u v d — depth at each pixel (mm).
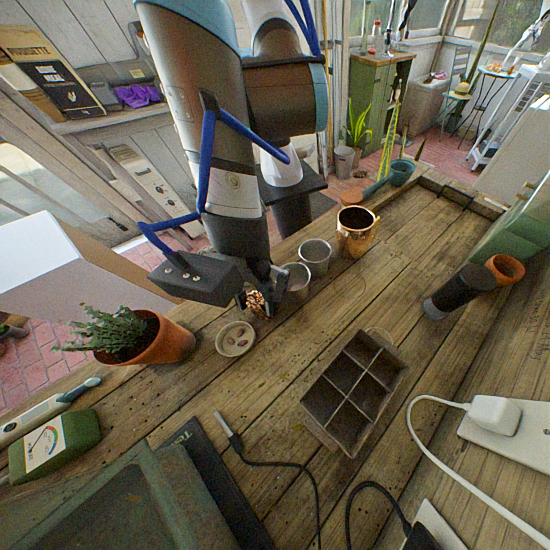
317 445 246
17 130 931
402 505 216
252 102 179
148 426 247
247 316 330
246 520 208
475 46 2348
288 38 173
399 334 328
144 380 273
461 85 2346
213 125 122
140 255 1468
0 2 722
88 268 731
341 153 2049
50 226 755
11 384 1003
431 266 449
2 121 893
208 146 124
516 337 267
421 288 379
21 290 636
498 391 222
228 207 168
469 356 316
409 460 244
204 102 115
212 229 178
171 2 96
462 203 569
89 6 838
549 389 173
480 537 136
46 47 684
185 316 324
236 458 236
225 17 110
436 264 453
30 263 665
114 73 913
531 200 320
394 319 342
